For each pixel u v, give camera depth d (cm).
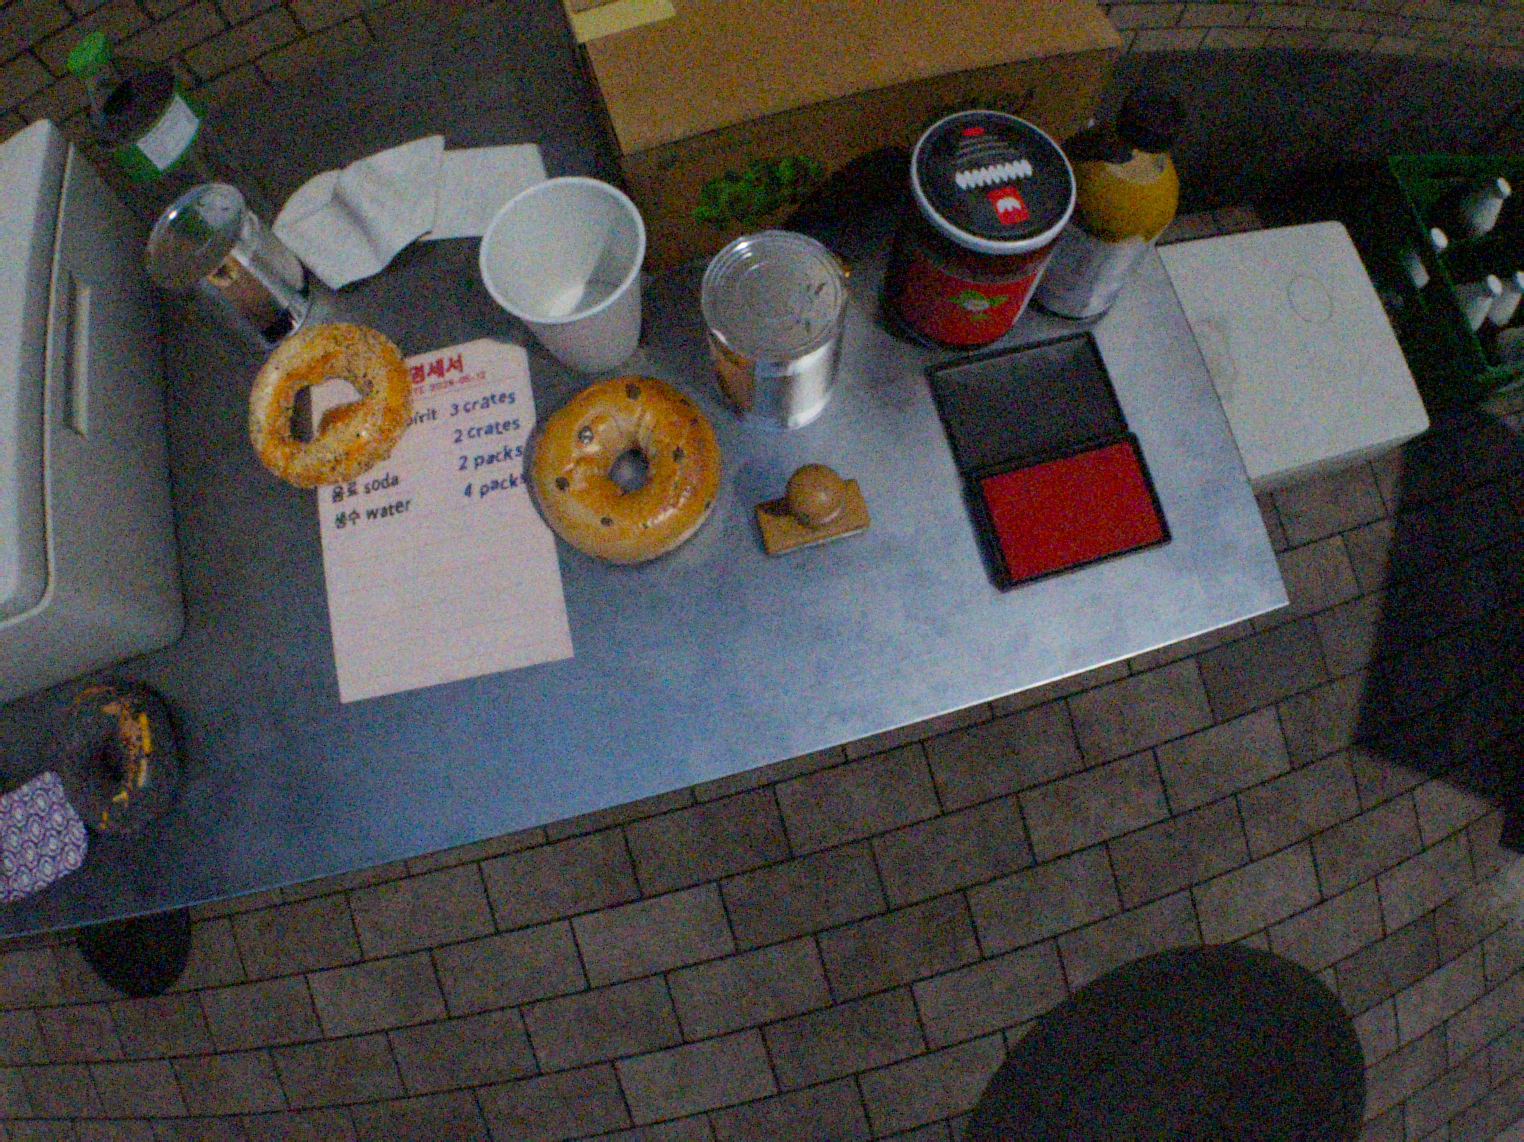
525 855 129.0
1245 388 119.3
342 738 58.2
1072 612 59.2
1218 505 60.3
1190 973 125.5
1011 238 47.2
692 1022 125.3
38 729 58.2
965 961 126.4
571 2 50.7
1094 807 129.5
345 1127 122.2
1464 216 129.9
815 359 51.7
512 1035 124.9
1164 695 131.9
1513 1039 121.3
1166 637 58.9
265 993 125.4
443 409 61.4
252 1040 124.2
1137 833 128.9
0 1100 120.3
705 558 59.9
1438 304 128.8
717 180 54.6
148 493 57.2
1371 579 134.4
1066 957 126.3
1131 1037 124.2
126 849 56.9
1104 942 126.5
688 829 129.5
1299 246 123.0
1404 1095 120.9
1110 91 105.5
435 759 58.0
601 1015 125.4
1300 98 111.5
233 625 59.4
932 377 60.9
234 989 125.4
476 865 128.7
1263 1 89.1
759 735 58.2
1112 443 60.4
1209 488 60.5
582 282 61.8
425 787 57.7
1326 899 126.8
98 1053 122.9
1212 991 125.0
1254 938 126.1
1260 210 144.5
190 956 126.1
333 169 64.8
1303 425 118.5
